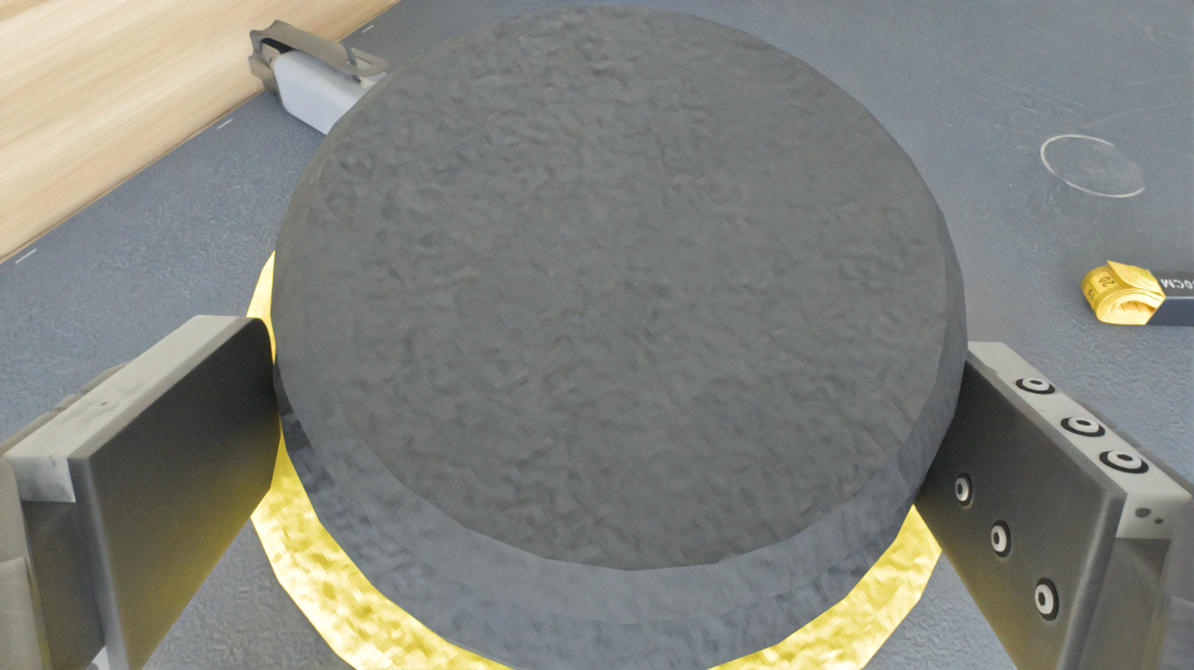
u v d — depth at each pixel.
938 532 0.097
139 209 0.465
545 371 0.083
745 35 0.103
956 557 0.092
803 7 0.667
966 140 0.554
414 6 0.635
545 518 0.076
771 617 0.091
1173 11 0.697
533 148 0.094
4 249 0.448
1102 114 0.584
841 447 0.081
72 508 0.067
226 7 0.517
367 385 0.081
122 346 0.400
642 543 0.076
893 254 0.091
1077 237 0.493
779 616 0.092
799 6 0.667
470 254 0.088
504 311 0.085
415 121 0.094
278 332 0.086
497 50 0.100
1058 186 0.525
